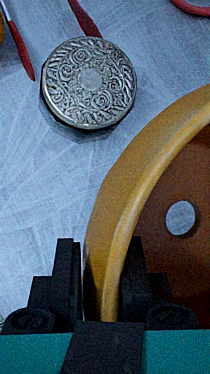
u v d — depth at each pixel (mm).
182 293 292
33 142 481
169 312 139
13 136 480
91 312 170
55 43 501
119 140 494
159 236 282
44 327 132
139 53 513
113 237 154
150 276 168
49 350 99
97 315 161
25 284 458
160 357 96
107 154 490
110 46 456
